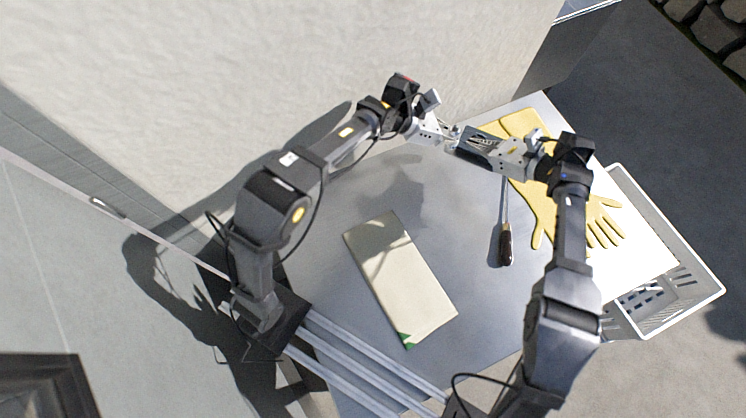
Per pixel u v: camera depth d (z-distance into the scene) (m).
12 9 0.406
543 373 0.479
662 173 1.992
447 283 0.869
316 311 0.841
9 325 0.379
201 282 1.068
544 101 1.080
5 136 0.525
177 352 0.681
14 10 0.408
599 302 0.498
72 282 0.517
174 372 0.629
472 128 1.007
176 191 0.814
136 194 0.756
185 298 0.878
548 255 0.898
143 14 0.469
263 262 0.539
